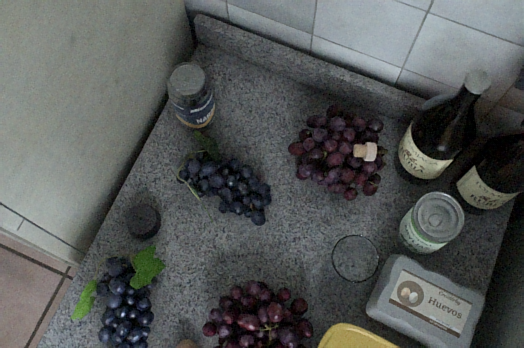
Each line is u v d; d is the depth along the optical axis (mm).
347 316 881
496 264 1053
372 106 971
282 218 930
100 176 908
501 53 761
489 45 757
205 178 885
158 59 947
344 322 878
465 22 736
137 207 912
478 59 793
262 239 920
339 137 895
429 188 945
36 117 669
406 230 864
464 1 703
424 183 948
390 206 936
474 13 714
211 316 824
